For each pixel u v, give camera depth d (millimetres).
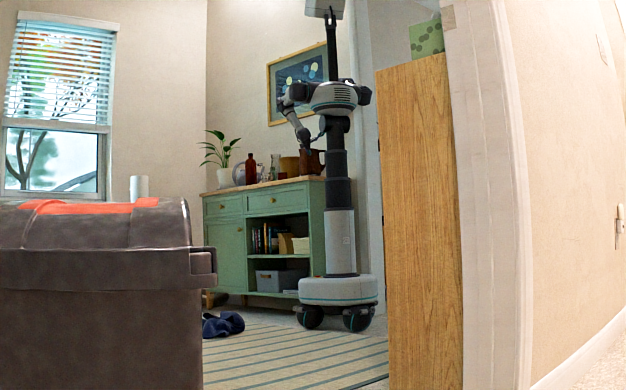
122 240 496
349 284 2536
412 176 1329
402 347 1327
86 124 3663
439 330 1253
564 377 1199
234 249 3472
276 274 3221
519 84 1127
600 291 1507
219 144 4228
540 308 1108
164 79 4139
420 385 1280
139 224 511
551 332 1157
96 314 463
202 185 4313
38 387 444
